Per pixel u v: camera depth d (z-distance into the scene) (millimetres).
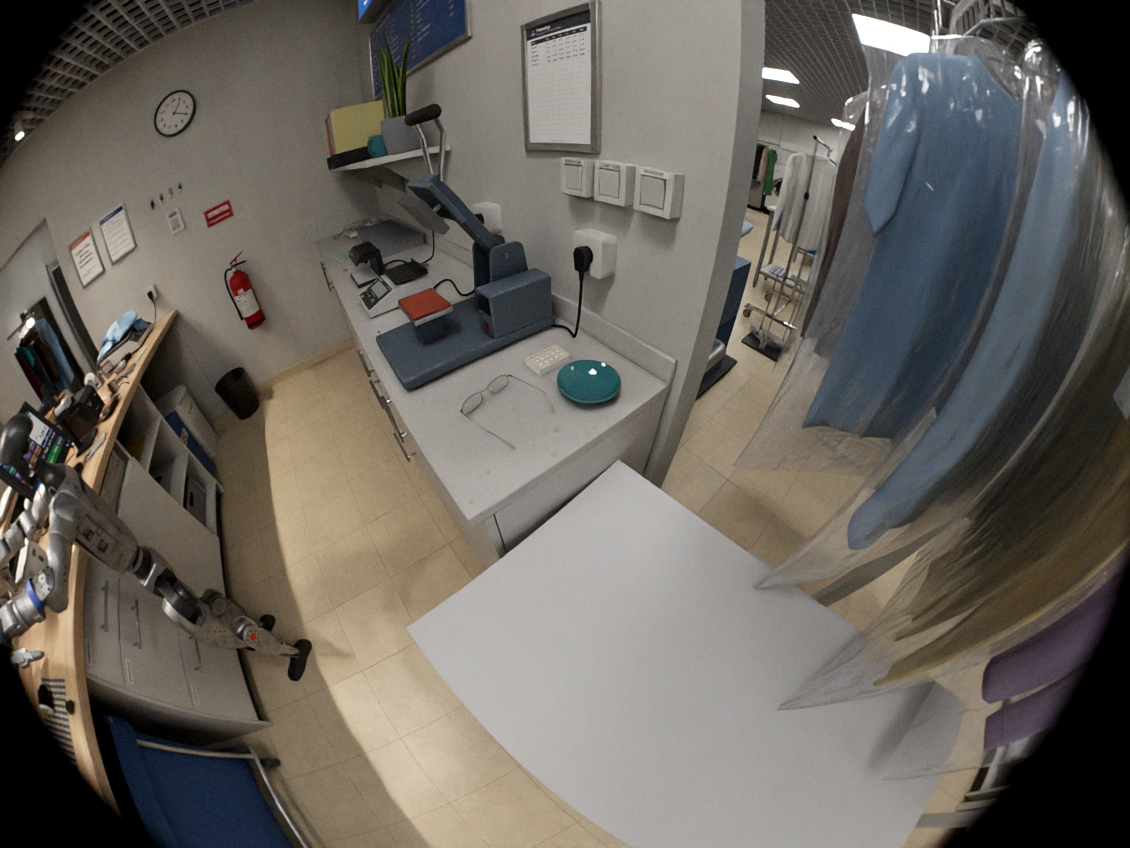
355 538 1327
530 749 328
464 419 652
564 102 562
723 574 533
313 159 1563
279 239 1699
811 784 185
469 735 761
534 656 448
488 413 664
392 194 1702
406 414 663
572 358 789
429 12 662
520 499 562
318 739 630
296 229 1748
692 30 305
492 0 501
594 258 683
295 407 1966
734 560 551
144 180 783
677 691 386
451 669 425
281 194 1549
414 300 746
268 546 1227
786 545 1242
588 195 631
